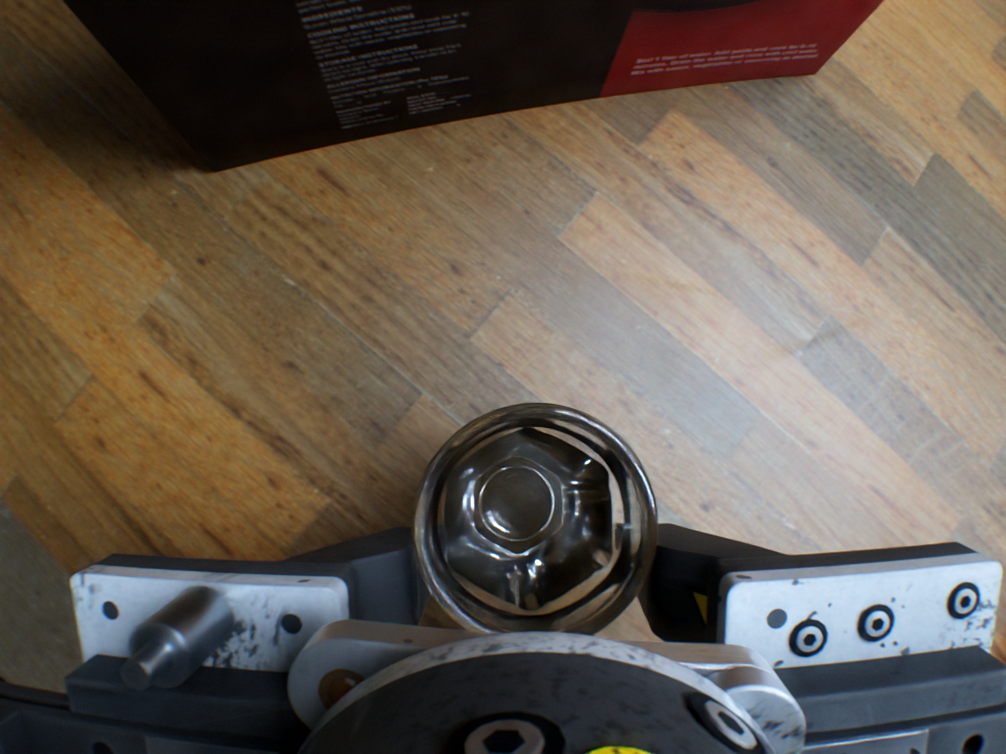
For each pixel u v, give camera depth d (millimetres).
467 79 174
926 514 195
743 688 58
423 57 159
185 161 191
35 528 176
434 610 183
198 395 184
